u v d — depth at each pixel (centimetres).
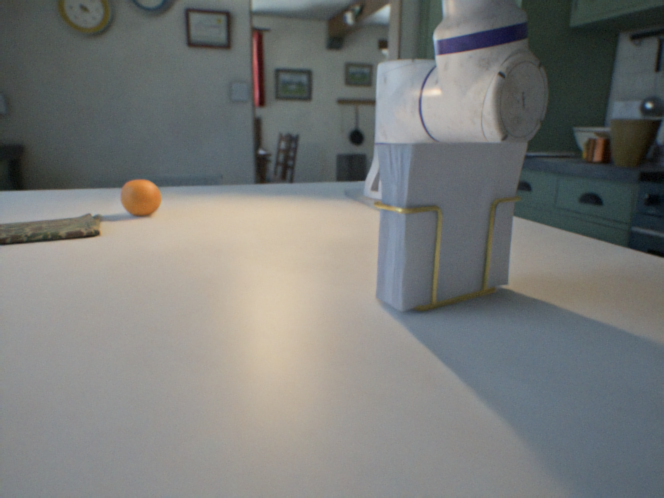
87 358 34.7
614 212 153.9
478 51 75.8
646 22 190.6
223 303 45.6
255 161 267.4
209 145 257.5
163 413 28.3
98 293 47.7
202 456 24.7
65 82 229.3
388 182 42.5
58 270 54.8
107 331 39.2
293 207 97.4
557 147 218.1
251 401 29.7
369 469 24.0
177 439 26.0
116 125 240.9
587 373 33.6
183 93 246.8
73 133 235.9
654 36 193.7
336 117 665.9
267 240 70.0
